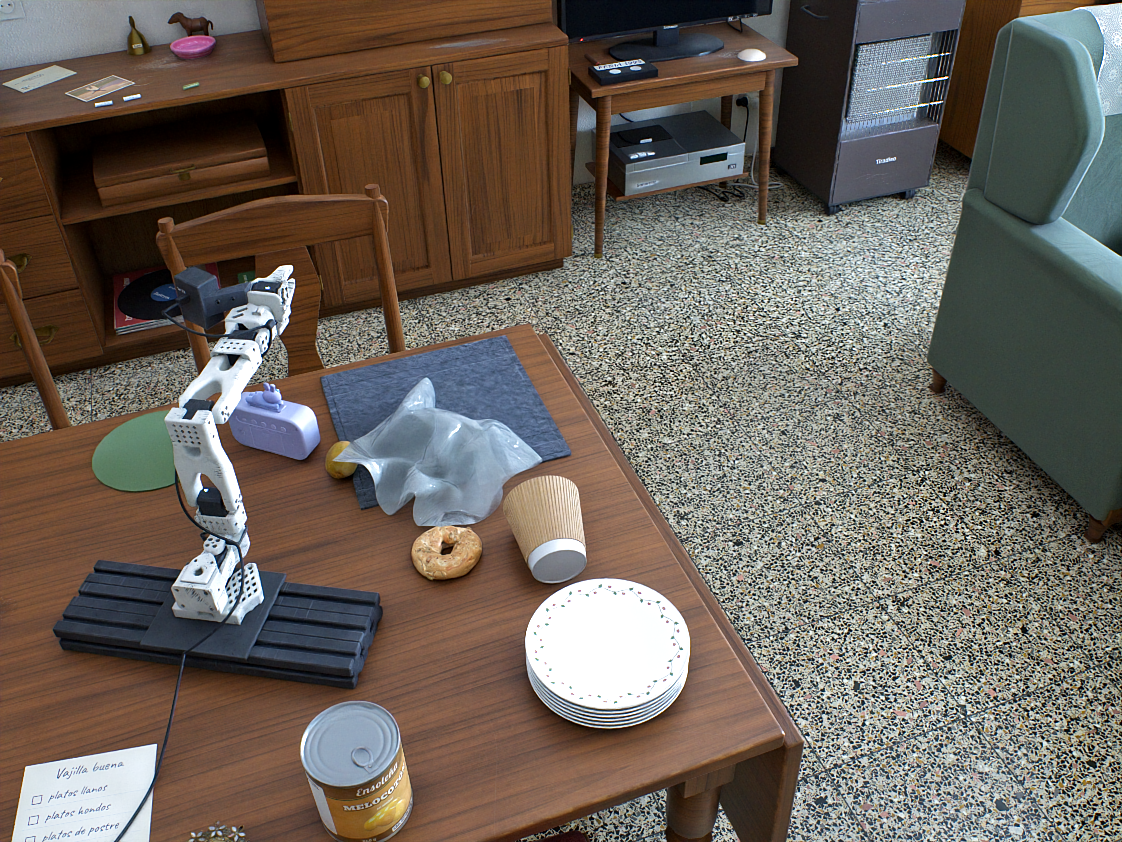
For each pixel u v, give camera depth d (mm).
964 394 2677
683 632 1218
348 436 1585
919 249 3476
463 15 2887
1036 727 2033
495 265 3264
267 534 1432
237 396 1220
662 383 2930
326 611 1272
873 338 3080
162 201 2793
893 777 1959
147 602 1294
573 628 1239
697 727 1178
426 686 1230
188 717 1201
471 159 3023
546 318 3197
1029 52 2189
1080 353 2251
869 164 3545
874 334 3096
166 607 1272
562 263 3420
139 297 3127
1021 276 2370
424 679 1238
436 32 2889
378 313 3240
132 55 2880
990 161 2396
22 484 1522
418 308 3257
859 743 2019
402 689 1228
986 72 3614
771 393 2885
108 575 1323
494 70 2880
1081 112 2106
